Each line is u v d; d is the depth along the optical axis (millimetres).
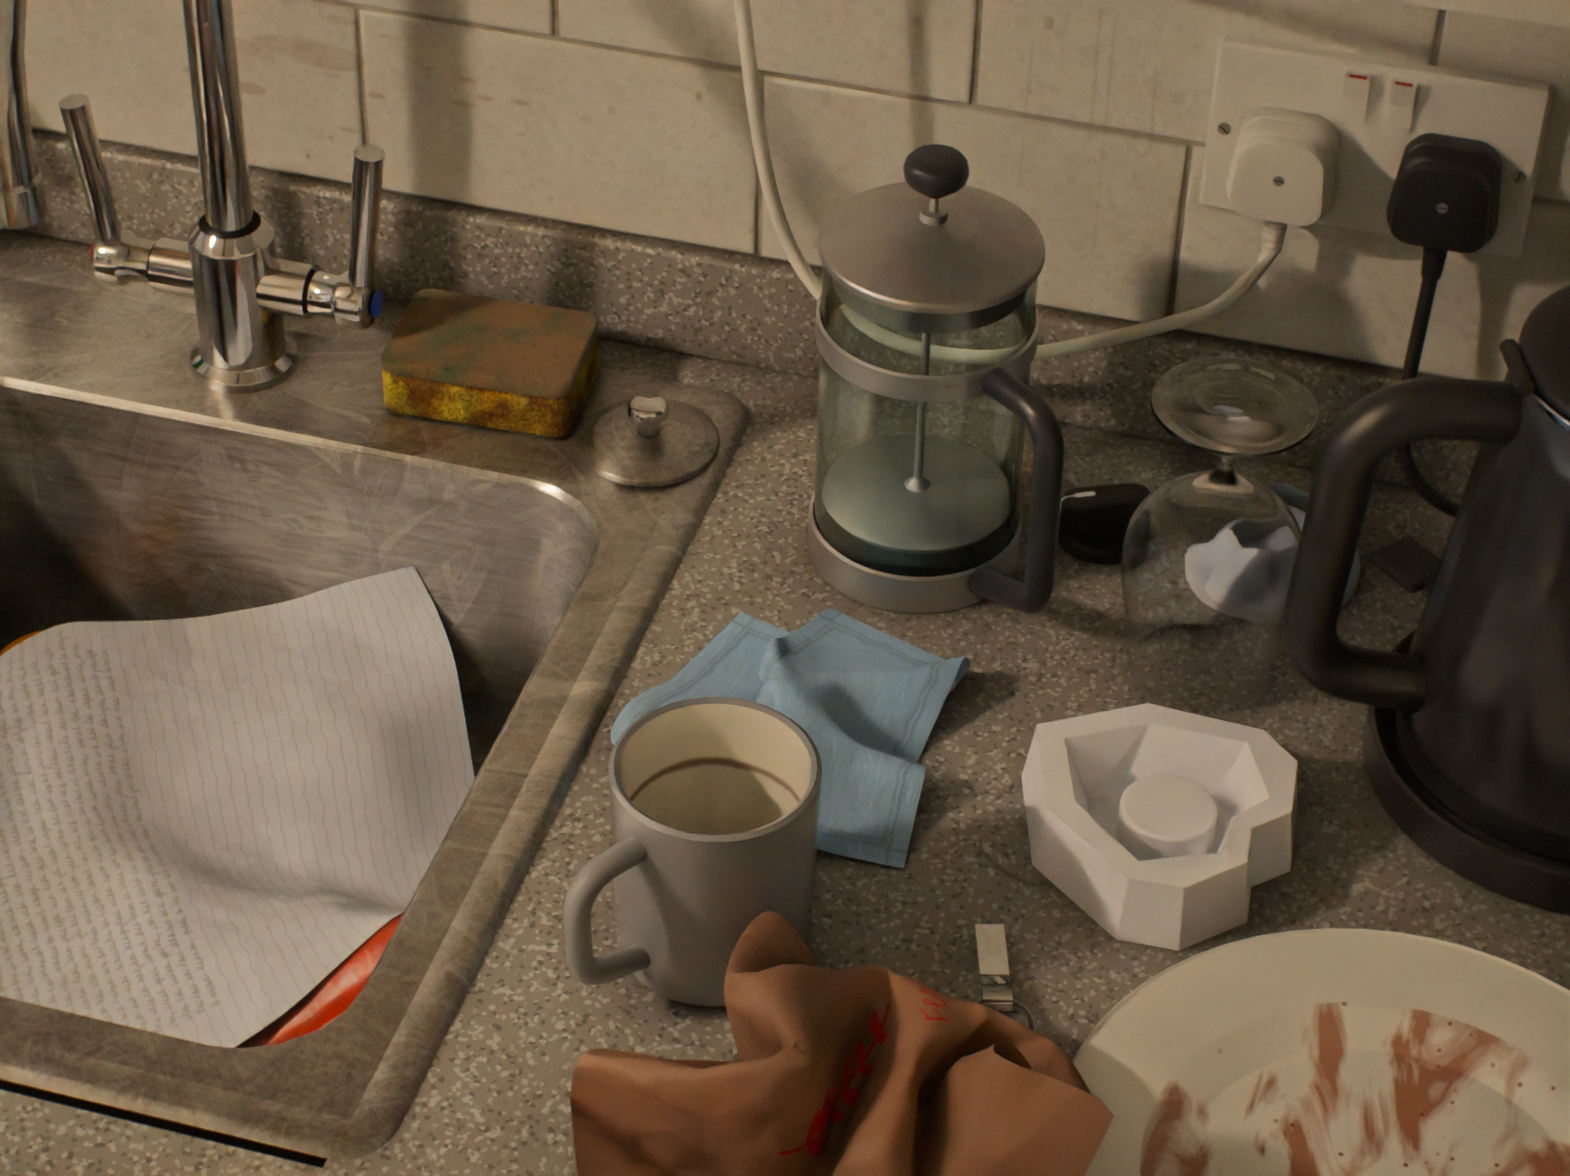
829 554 1440
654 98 1507
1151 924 1272
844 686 1366
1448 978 1242
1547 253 1424
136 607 1618
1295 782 1315
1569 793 1273
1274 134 1395
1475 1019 1228
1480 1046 1222
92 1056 1219
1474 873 1304
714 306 1564
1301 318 1481
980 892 1300
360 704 1538
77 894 1445
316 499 1545
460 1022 1239
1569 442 1204
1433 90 1381
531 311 1555
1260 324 1490
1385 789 1336
